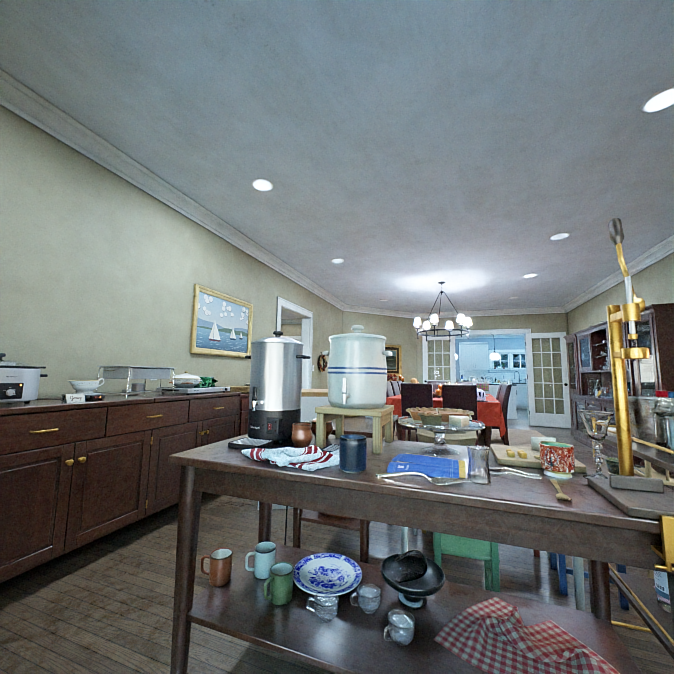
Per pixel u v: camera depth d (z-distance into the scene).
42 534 1.591
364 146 2.376
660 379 3.600
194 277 3.299
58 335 2.148
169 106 2.050
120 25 1.575
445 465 0.994
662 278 4.089
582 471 0.961
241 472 0.980
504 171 2.633
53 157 2.143
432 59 1.715
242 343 4.020
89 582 1.656
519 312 7.806
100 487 1.856
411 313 8.486
